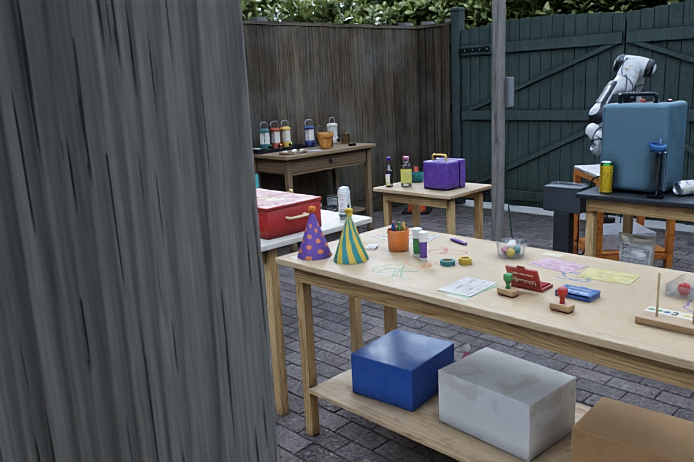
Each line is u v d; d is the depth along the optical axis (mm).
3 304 90
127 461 107
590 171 3877
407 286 1884
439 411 2096
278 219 2468
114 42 96
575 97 5588
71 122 94
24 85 88
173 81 104
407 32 6477
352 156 5413
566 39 5518
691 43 4868
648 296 1701
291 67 5494
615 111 2967
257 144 5352
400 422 2108
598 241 3805
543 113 5801
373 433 2429
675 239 4906
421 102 6719
